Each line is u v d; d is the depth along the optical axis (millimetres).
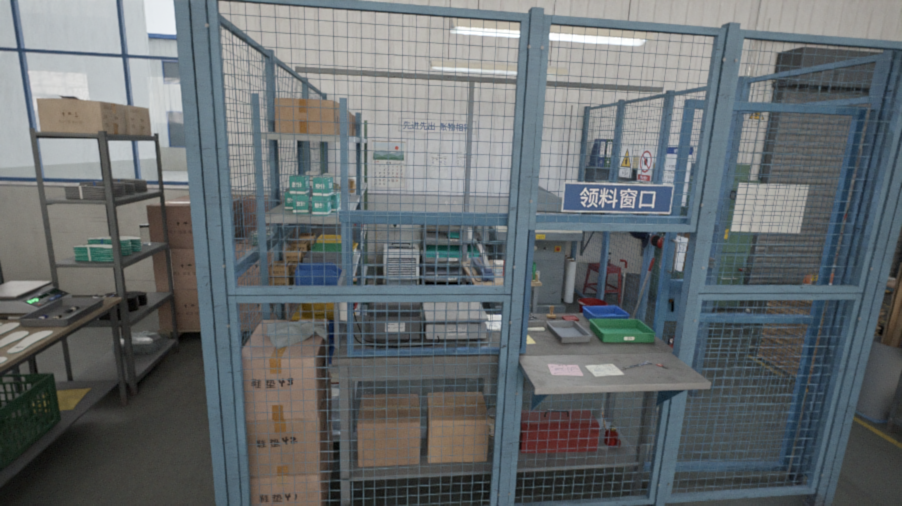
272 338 2193
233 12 4933
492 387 3630
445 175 5561
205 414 3137
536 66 1808
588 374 1978
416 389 3558
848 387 2336
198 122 1711
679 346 2166
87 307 2746
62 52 4846
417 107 5372
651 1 5434
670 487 2348
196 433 2932
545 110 5549
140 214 5241
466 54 5311
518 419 2154
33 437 2465
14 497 2368
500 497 2224
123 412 3125
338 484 2541
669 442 2275
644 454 2461
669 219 2077
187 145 1717
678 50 5597
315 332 2334
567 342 2293
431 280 5830
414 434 2346
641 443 2443
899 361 3265
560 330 2438
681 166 2281
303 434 2137
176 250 3986
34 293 2844
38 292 2864
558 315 2670
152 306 3563
